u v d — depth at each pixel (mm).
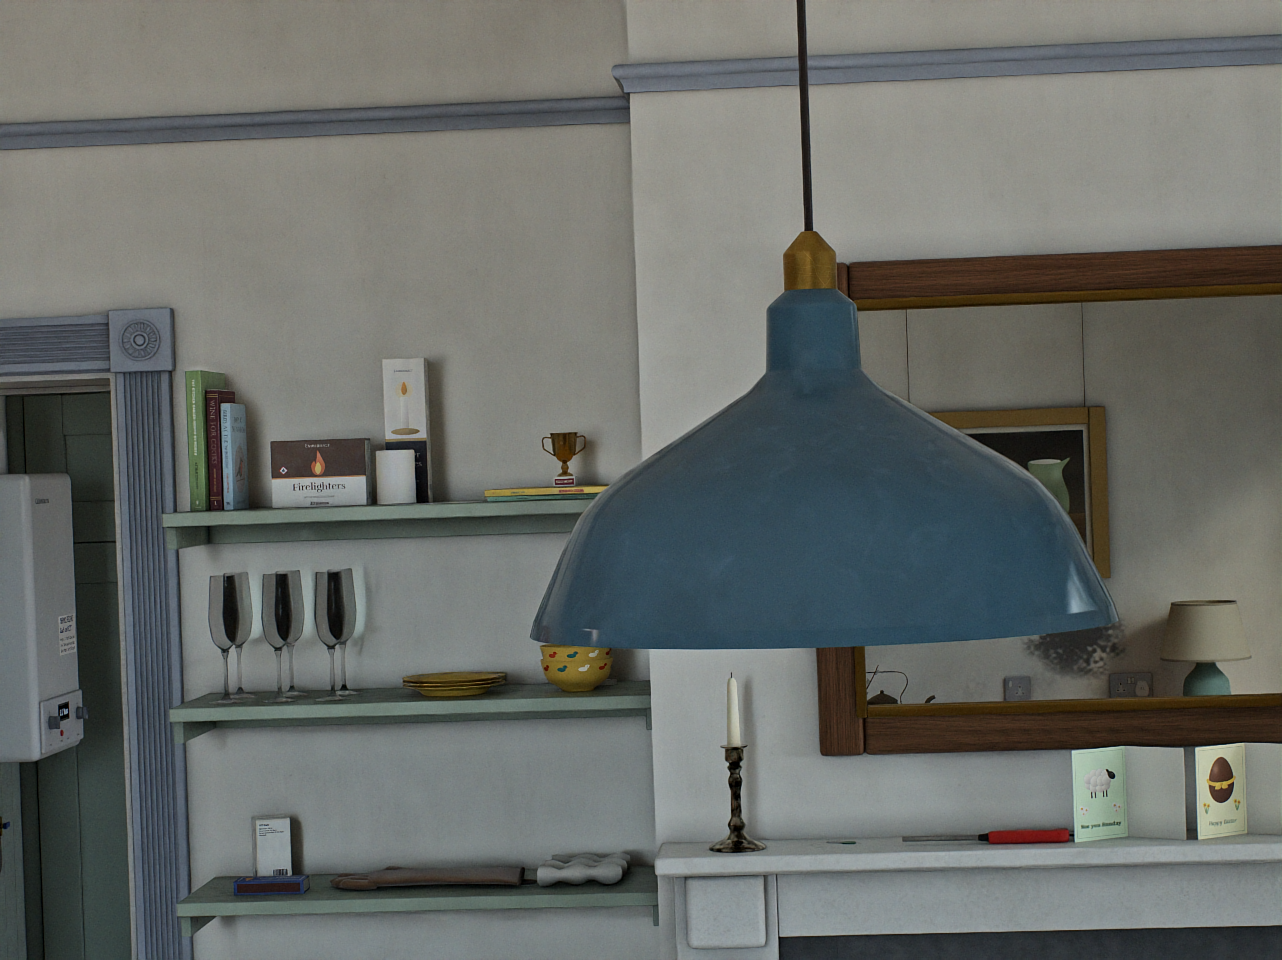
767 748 4536
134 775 4997
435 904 4680
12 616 6723
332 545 4987
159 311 4972
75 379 5033
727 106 4525
